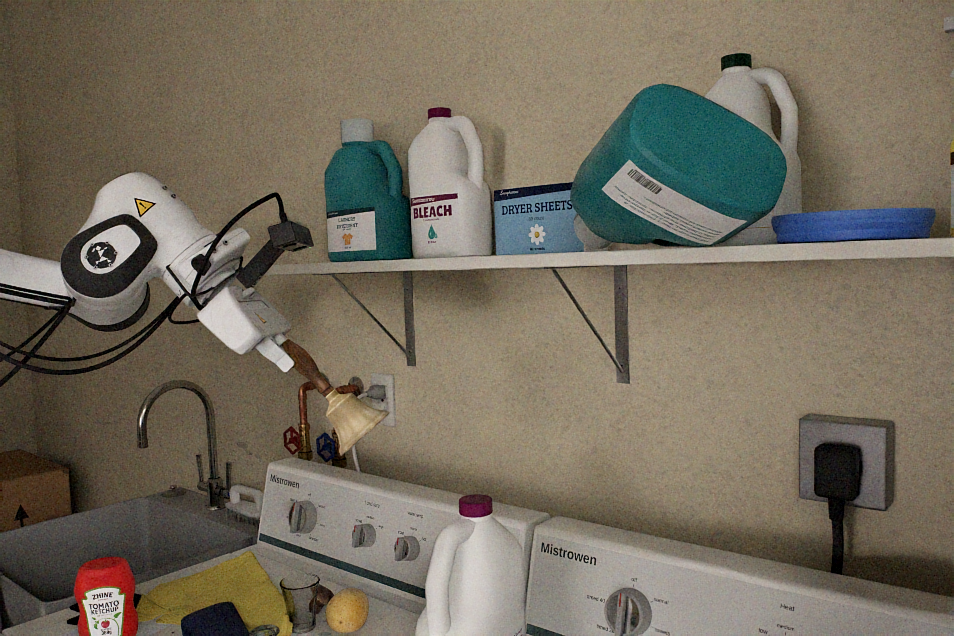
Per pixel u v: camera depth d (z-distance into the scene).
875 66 1.014
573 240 1.208
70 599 1.486
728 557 1.022
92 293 0.893
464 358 1.517
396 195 1.467
